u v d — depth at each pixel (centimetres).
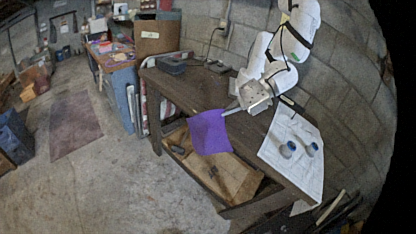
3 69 123.9
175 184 94.1
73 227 47.6
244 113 44.7
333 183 36.8
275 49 28.4
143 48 83.1
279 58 29.8
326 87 37.5
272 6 42.3
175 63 59.0
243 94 35.6
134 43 82.5
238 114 43.9
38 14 156.9
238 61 75.1
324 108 41.5
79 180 80.2
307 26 15.6
